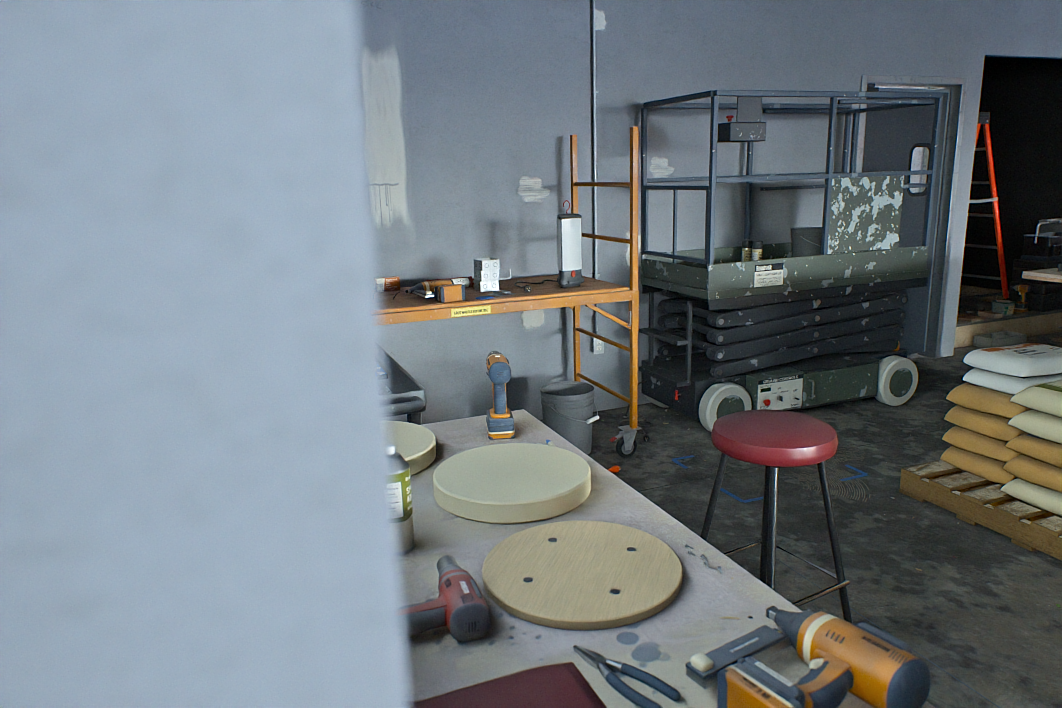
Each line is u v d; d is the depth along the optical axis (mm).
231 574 199
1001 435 3400
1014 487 3271
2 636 181
